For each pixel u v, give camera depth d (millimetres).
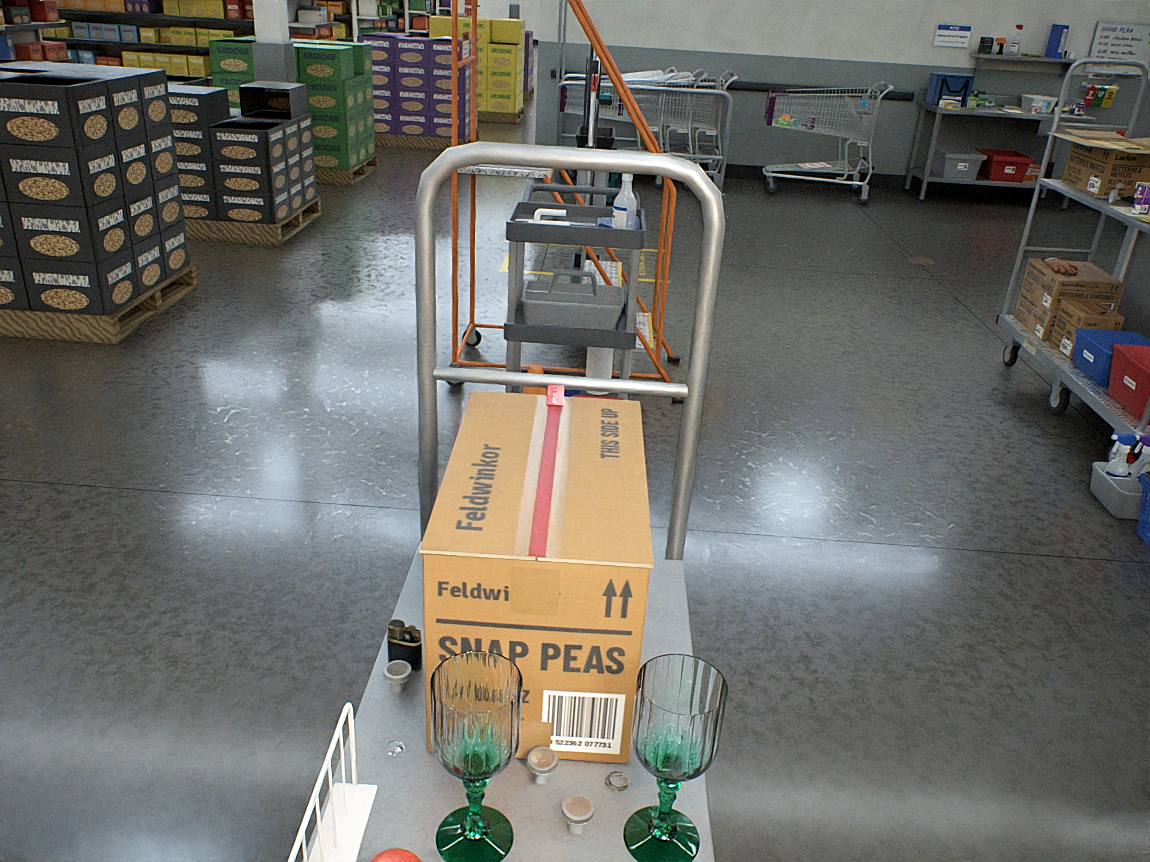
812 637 2814
